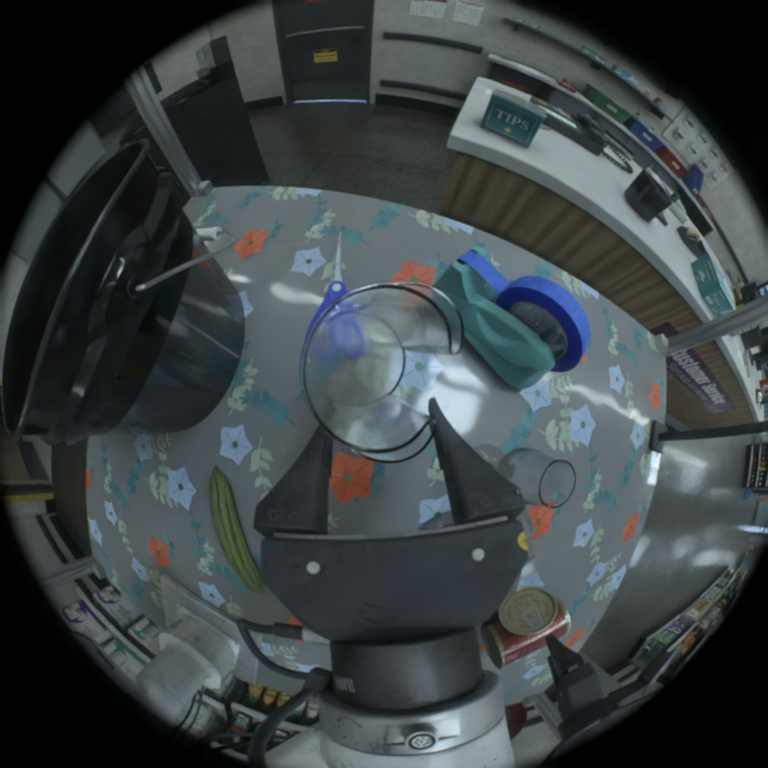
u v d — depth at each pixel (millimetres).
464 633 65
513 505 116
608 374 360
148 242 105
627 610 973
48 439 70
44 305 95
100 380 99
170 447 293
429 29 590
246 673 210
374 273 355
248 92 1290
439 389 334
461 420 330
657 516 1127
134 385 145
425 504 310
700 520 1141
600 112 669
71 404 80
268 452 307
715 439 1311
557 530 312
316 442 150
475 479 129
